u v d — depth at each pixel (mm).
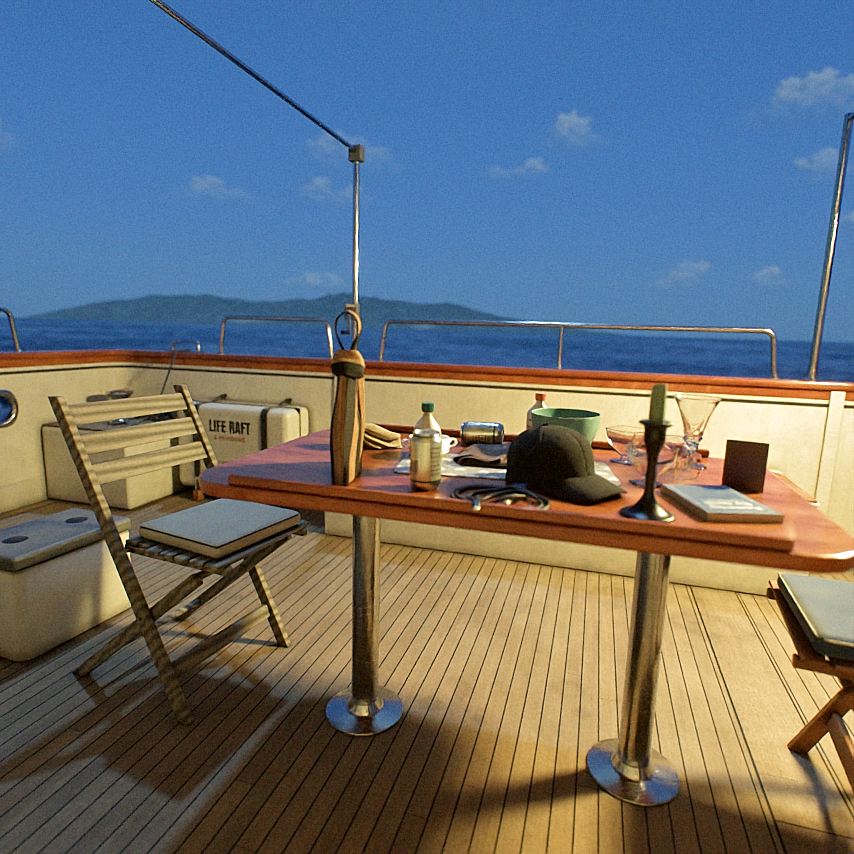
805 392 2742
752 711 1667
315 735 1519
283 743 1487
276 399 3582
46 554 1831
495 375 3158
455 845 1207
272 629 1943
